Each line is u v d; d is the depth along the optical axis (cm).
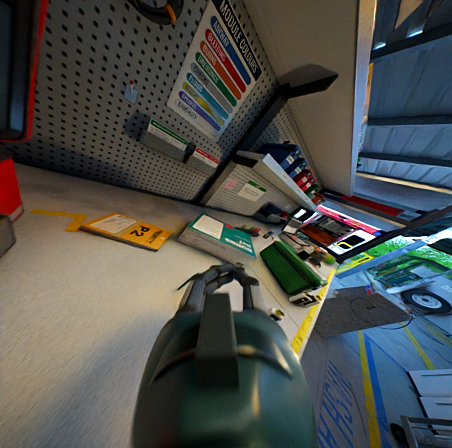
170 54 29.9
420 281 364.8
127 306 16.3
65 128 32.3
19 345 10.7
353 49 26.9
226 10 28.3
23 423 8.4
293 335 24.1
